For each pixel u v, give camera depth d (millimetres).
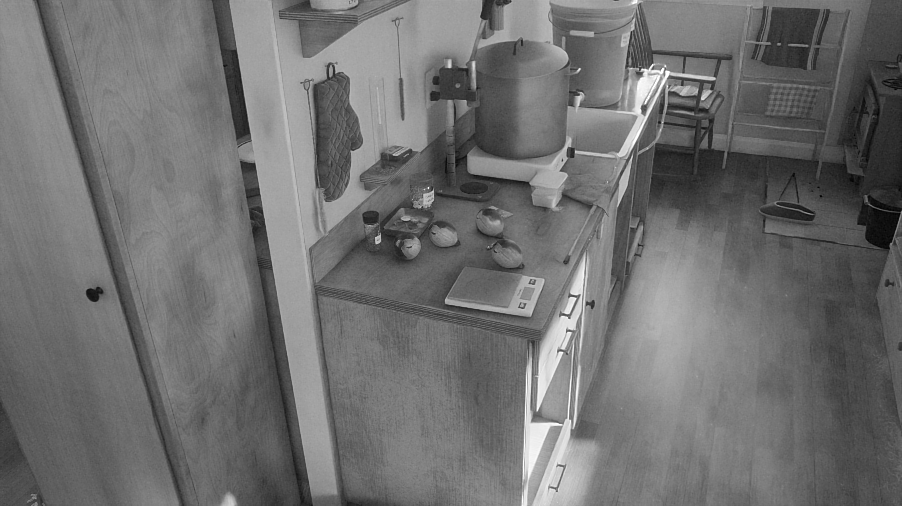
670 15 4593
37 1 1206
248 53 1579
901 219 3006
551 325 1824
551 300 1763
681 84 4605
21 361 1743
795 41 4219
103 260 1441
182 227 1582
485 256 1957
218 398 1804
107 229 1410
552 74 2201
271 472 2099
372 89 1987
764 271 3499
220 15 1589
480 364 1777
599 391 2772
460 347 1776
